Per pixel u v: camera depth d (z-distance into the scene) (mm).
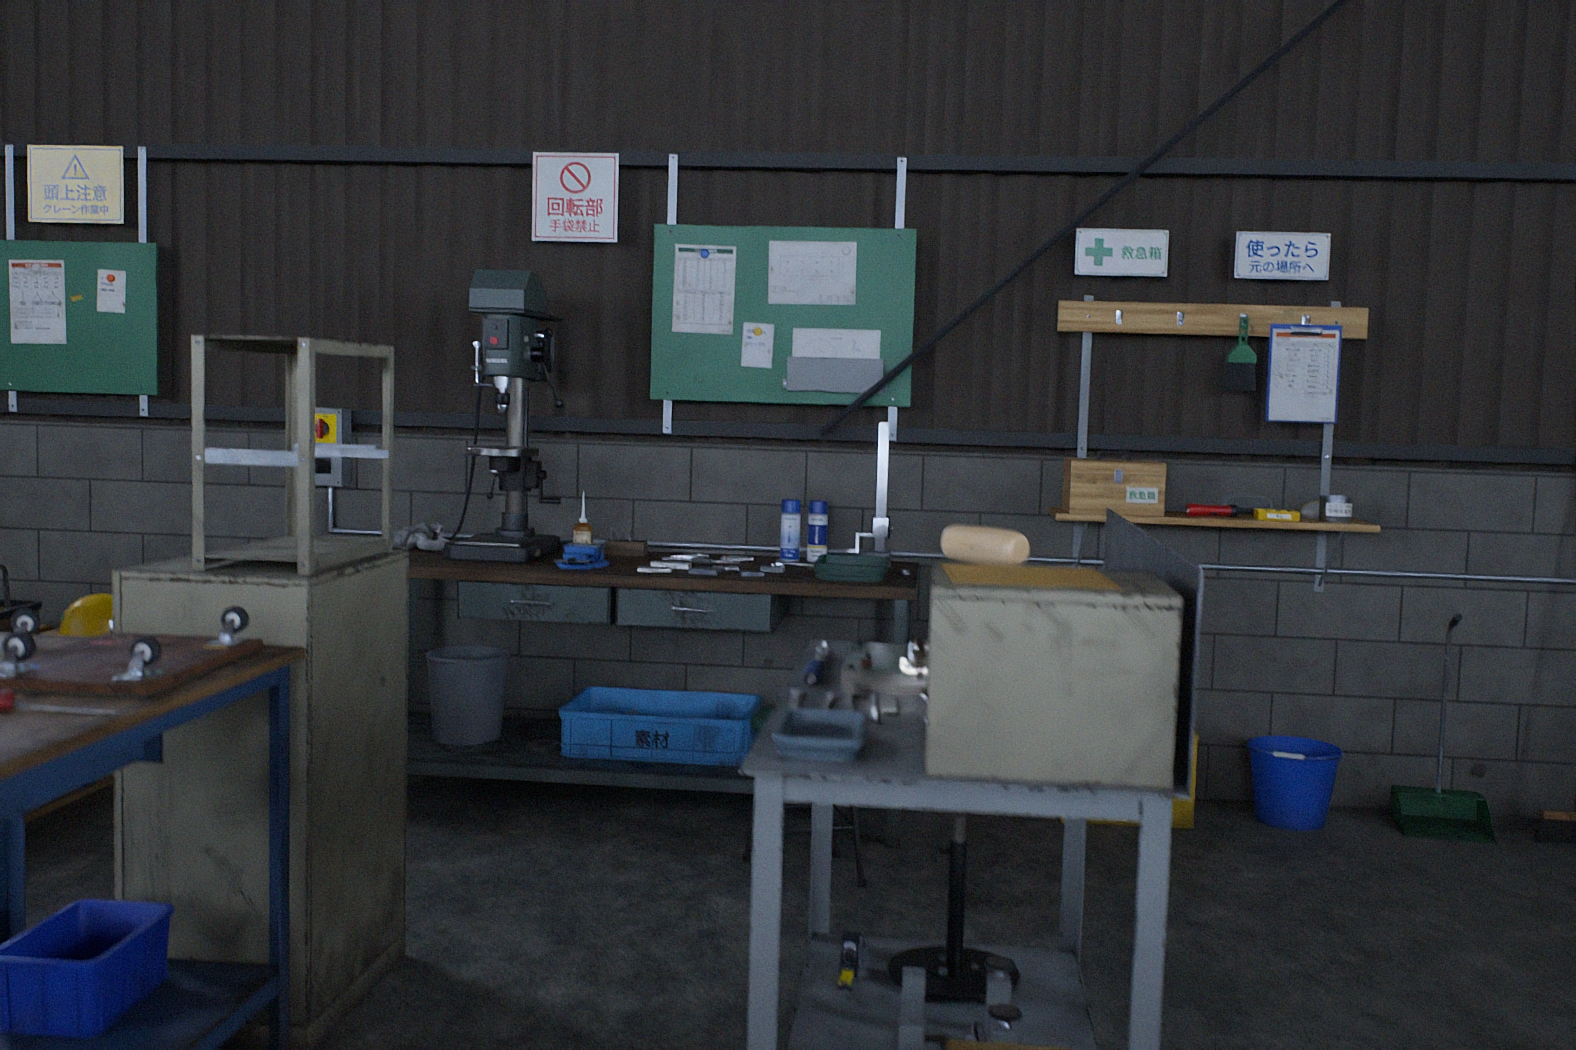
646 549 5135
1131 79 5134
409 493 5404
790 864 4340
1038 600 2031
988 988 2685
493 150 5285
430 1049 3061
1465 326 5097
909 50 5182
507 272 4851
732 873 4243
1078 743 2041
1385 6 5013
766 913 2101
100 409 5514
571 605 4577
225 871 2995
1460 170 4957
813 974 2989
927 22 5194
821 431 5152
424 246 5415
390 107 5387
